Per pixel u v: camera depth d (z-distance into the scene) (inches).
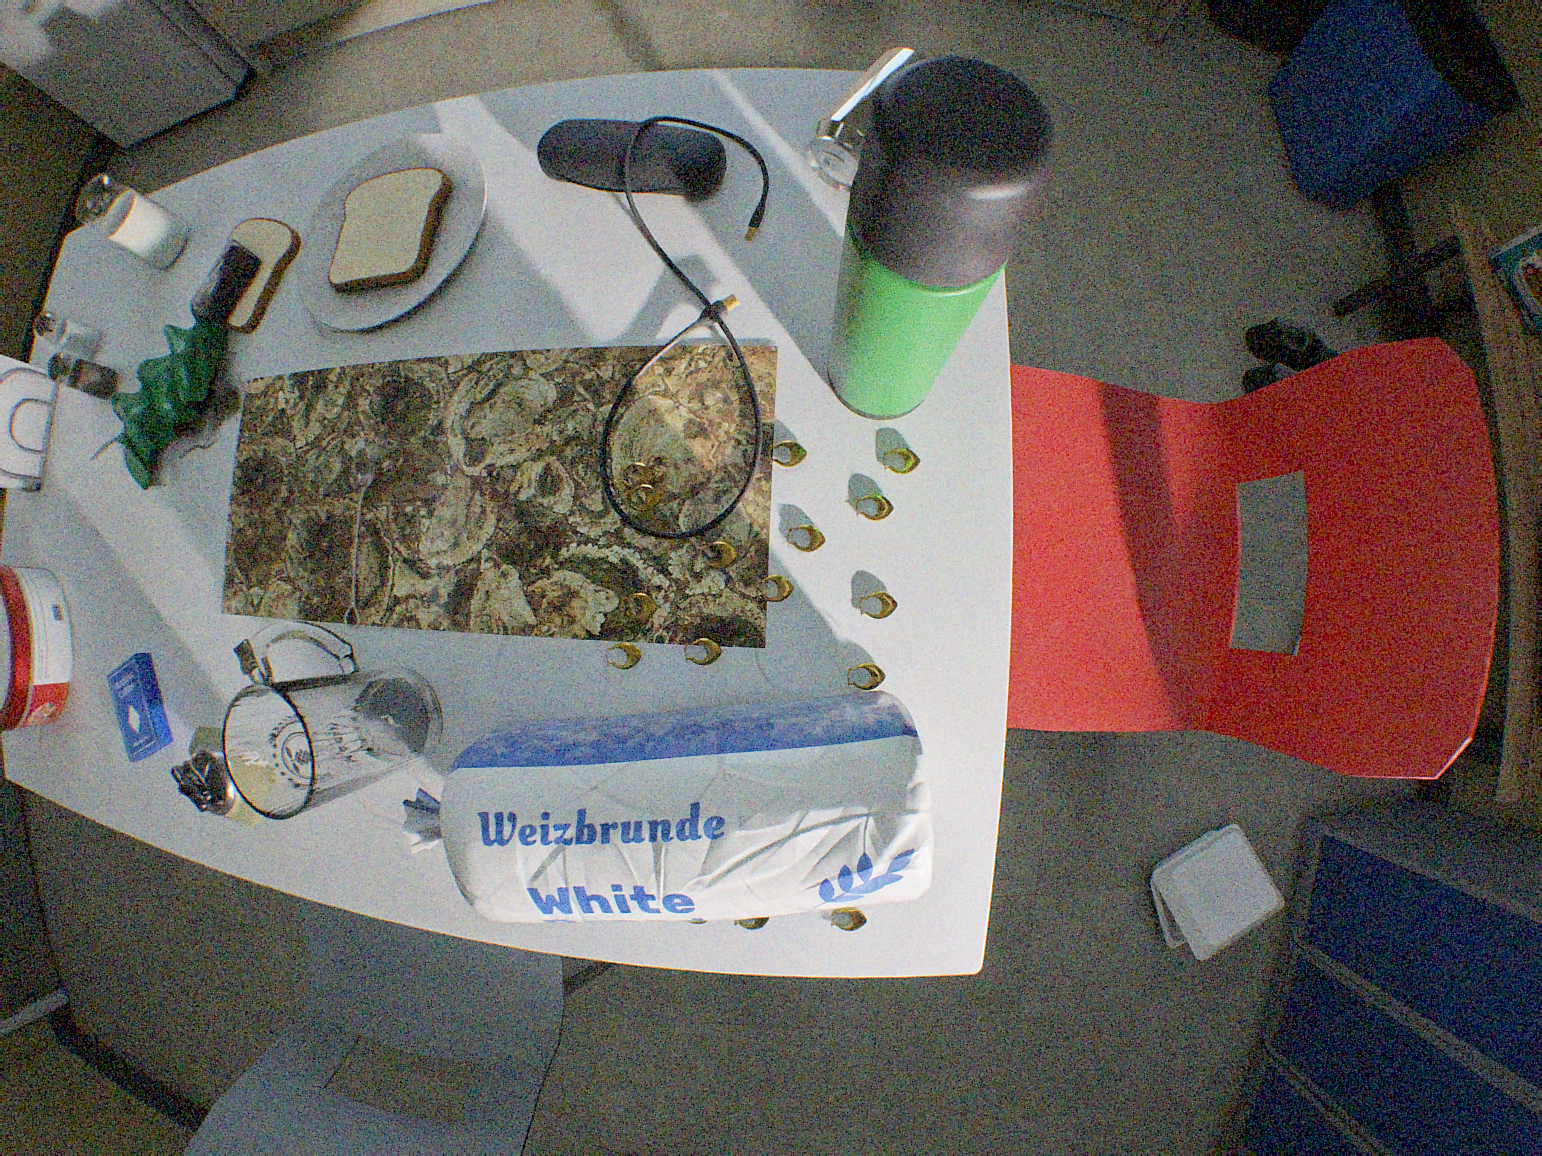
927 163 7.16
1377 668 17.90
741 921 17.03
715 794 12.41
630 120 17.92
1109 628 28.91
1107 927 45.06
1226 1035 44.51
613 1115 44.50
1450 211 30.24
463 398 17.52
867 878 12.40
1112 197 47.25
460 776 12.75
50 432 17.65
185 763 14.30
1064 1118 44.33
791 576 17.37
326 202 17.19
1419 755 15.15
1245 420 24.98
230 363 17.70
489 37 48.17
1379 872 35.13
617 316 17.65
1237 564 26.02
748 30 47.97
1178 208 47.25
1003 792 45.52
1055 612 29.01
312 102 48.13
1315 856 42.85
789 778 12.54
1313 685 20.70
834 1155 44.32
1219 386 46.62
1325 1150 30.60
